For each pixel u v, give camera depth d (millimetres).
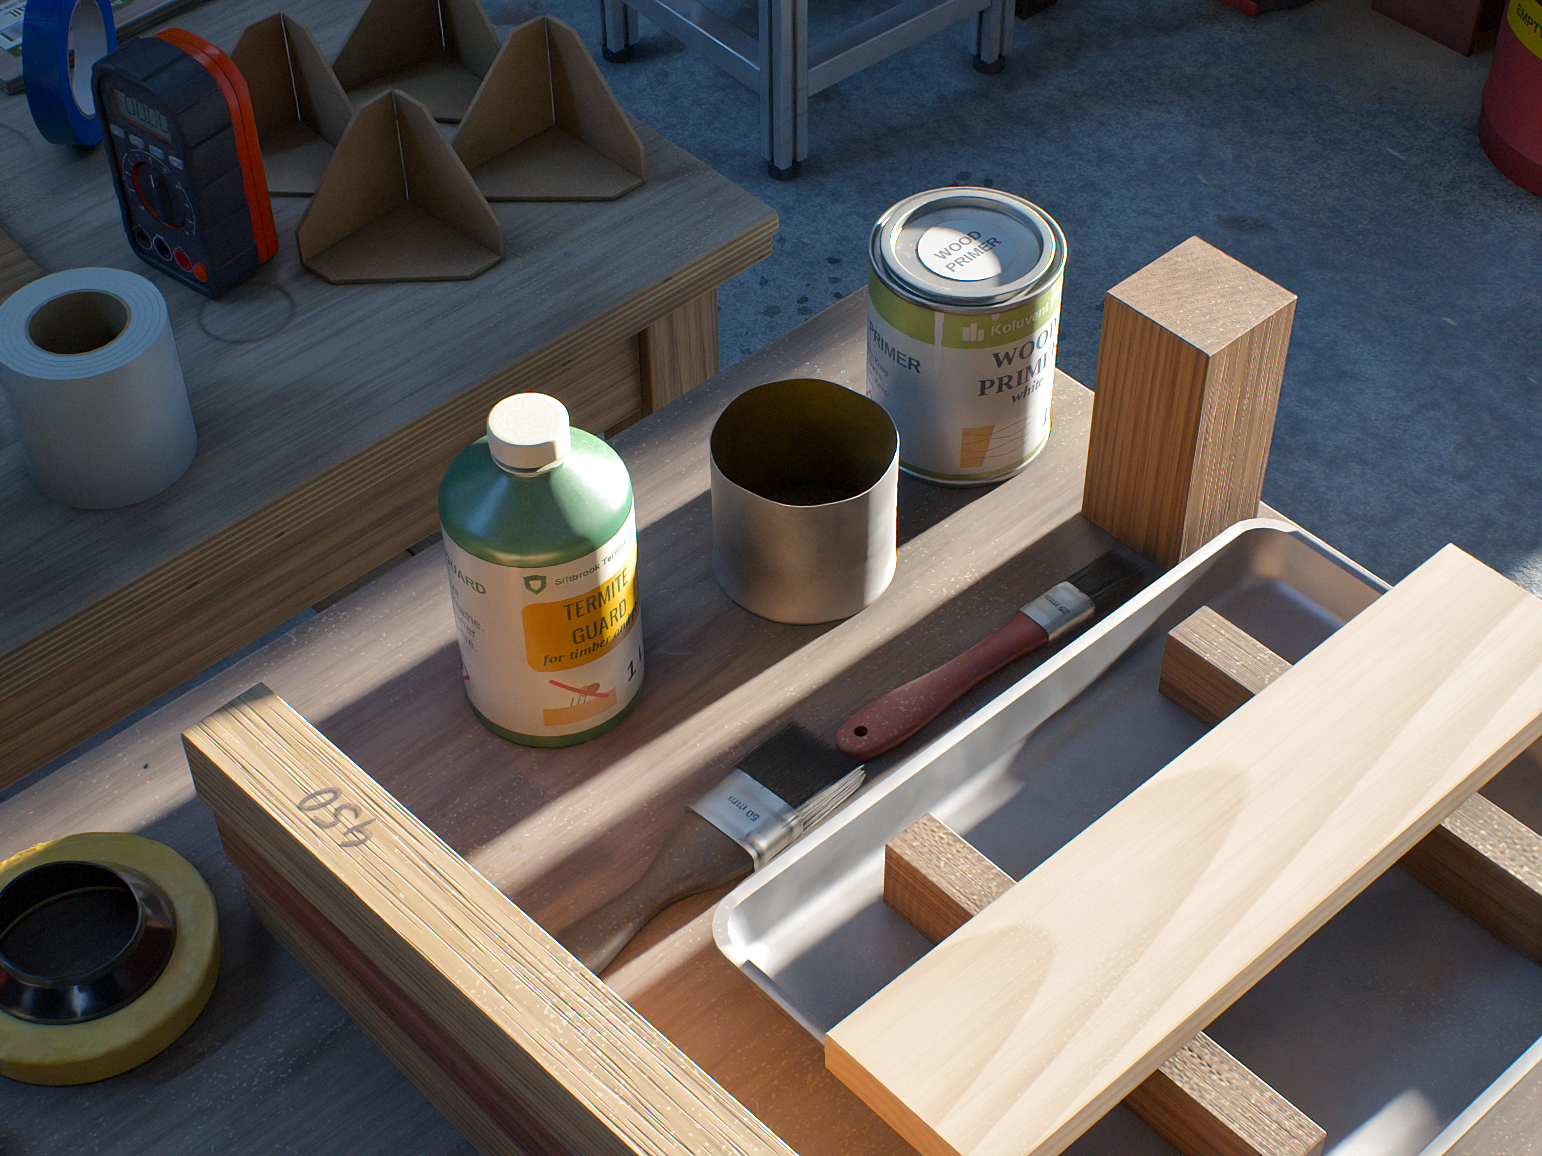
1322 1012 1154
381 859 1056
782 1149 955
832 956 1180
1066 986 1080
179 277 1588
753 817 1219
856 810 1200
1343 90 3021
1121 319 1278
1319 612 1330
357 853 1059
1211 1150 1077
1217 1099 1068
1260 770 1164
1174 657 1265
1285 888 1115
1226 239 2820
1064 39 3106
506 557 1173
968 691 1300
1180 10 3148
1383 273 2773
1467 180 2892
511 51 1638
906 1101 1040
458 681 1309
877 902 1202
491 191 1652
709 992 1169
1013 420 1381
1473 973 1169
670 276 1597
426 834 1065
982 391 1357
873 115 2997
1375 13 3118
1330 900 1119
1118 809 1148
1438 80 3025
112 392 1391
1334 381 2647
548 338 1551
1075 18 3139
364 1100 1130
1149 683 1299
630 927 1181
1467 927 1187
